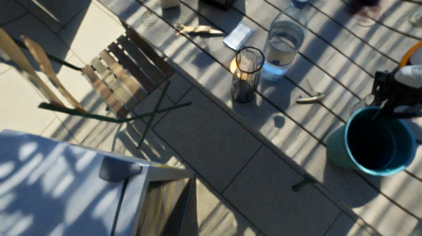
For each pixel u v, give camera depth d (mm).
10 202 552
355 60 707
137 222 550
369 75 700
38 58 780
